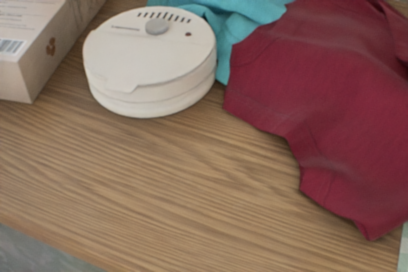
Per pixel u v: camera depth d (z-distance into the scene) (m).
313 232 0.382
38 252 0.504
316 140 0.425
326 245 0.375
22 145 0.430
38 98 0.465
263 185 0.407
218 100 0.462
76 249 0.380
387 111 0.422
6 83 0.445
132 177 0.410
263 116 0.444
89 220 0.386
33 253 0.513
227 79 0.466
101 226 0.383
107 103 0.448
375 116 0.426
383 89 0.422
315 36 0.471
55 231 0.380
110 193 0.401
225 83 0.466
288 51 0.448
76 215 0.389
